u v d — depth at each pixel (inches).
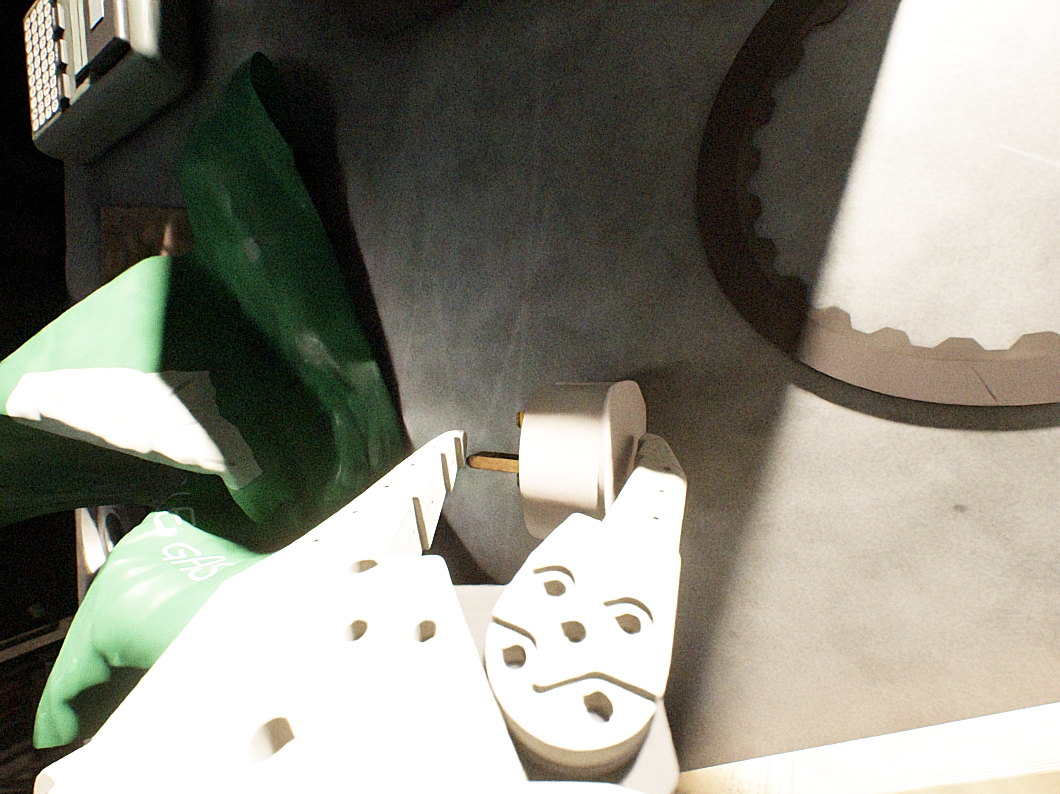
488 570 7.13
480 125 6.69
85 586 16.35
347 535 3.02
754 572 5.21
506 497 6.87
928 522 4.40
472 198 6.84
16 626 75.91
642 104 5.51
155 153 11.71
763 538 5.14
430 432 7.56
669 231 5.44
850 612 4.76
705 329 5.31
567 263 6.13
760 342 5.03
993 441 4.13
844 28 4.48
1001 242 4.02
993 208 4.04
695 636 5.59
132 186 12.48
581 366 6.12
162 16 9.59
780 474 5.01
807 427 4.86
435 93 7.06
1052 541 3.98
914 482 4.43
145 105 10.78
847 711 4.83
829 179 4.62
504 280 6.65
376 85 7.68
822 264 4.70
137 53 9.34
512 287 6.59
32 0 110.29
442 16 6.91
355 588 1.97
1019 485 4.06
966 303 4.16
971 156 4.09
